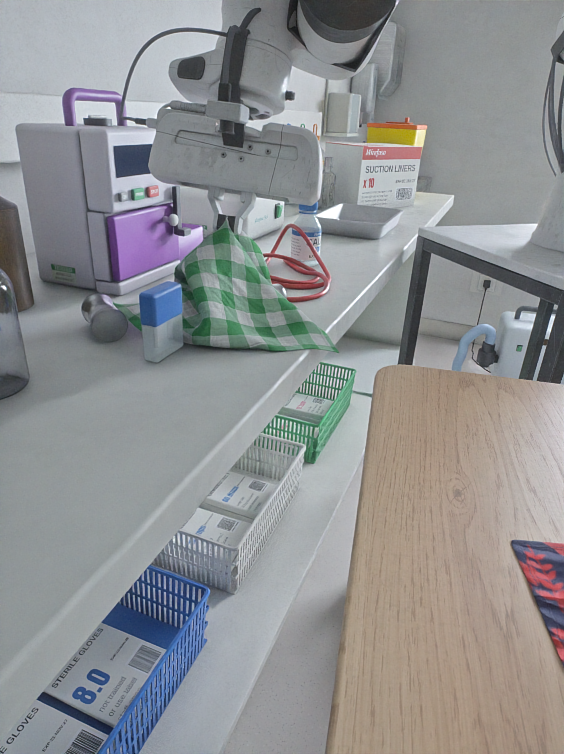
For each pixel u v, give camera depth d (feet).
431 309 9.911
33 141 2.122
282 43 1.870
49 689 2.586
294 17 1.884
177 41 3.677
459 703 0.903
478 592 1.118
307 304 2.303
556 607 1.089
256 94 1.891
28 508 1.072
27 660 0.797
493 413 1.813
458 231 3.327
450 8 7.977
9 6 2.473
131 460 1.233
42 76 2.718
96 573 0.933
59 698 2.553
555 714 0.894
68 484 1.145
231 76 1.835
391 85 8.049
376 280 2.736
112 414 1.412
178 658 2.569
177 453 1.266
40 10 2.629
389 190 4.788
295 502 3.993
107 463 1.218
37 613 0.853
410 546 1.230
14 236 1.963
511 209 8.748
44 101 2.566
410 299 3.587
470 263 2.991
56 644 0.855
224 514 3.793
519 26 7.756
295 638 4.140
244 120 1.787
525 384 2.027
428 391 1.938
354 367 6.160
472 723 0.874
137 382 1.582
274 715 3.604
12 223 1.943
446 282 9.611
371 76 7.278
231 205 3.166
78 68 2.923
